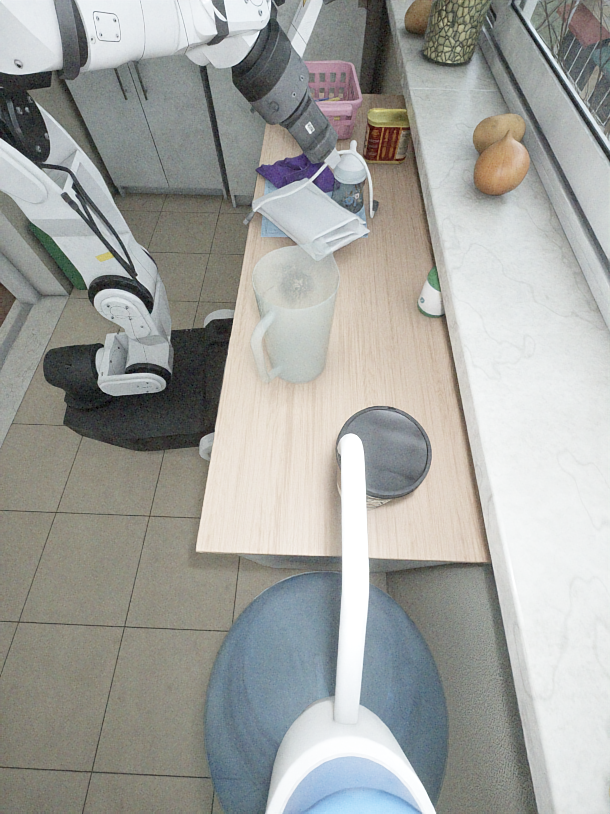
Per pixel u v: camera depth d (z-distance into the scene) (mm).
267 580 1132
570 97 491
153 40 356
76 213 631
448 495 462
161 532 1197
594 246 444
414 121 615
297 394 530
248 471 476
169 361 1139
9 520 1212
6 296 1678
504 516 305
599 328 400
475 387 363
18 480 1275
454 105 629
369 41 1667
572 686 251
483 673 510
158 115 1645
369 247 677
